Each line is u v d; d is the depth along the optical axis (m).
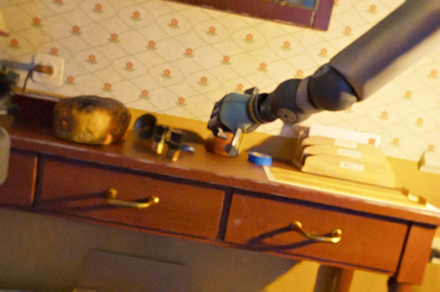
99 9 0.873
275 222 0.636
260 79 0.902
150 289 0.946
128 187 0.624
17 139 0.589
